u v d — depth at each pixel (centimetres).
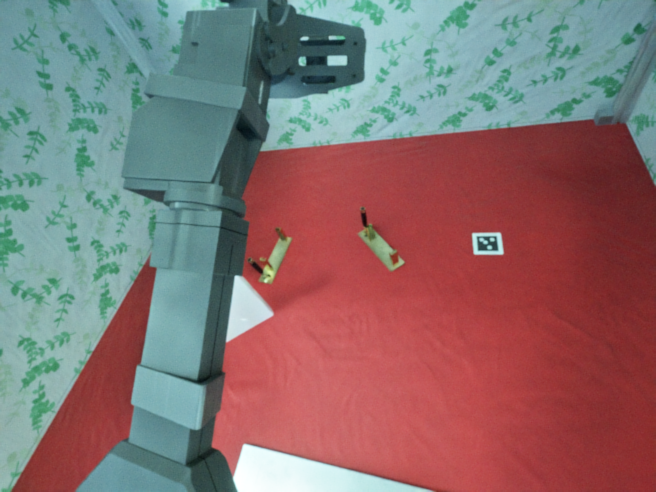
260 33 18.9
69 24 76.6
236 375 68.5
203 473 16.6
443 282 68.0
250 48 18.5
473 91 83.1
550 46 71.8
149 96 19.0
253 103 18.9
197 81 18.2
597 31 68.0
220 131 17.8
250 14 18.7
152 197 20.5
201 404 16.2
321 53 28.7
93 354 82.1
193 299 17.7
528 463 48.1
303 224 88.5
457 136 92.2
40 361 71.9
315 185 96.4
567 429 49.1
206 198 17.4
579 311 58.0
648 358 51.4
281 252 84.3
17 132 67.5
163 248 18.5
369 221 82.9
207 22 19.1
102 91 84.2
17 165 67.6
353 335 66.6
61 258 75.6
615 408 49.0
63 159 75.8
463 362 58.2
